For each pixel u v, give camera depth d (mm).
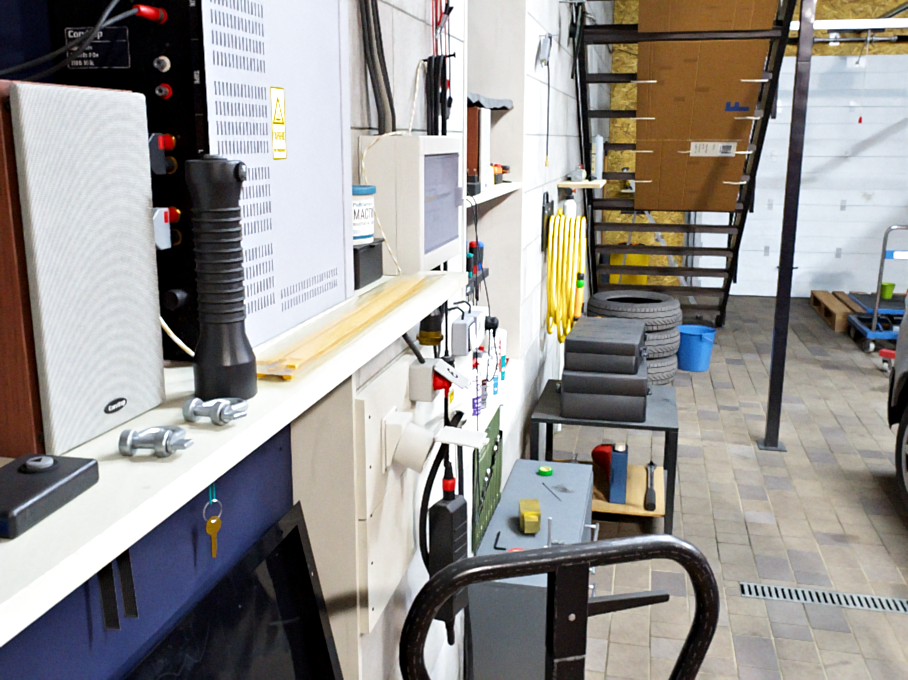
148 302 636
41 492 463
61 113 537
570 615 977
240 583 1162
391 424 1456
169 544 1046
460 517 1695
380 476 1467
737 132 4996
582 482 3013
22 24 762
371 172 1340
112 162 587
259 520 1294
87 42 653
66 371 555
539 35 3275
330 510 1405
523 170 3032
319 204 998
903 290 8397
